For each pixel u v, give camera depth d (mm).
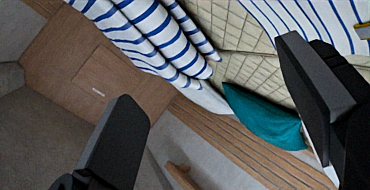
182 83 616
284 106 748
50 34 1419
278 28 391
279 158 1273
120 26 500
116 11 462
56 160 1148
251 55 599
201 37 601
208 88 1123
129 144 77
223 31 566
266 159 1314
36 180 941
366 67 332
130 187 70
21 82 1357
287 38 57
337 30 288
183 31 610
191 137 1726
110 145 68
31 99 1357
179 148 1735
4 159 872
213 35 628
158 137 1926
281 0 324
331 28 290
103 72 1671
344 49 307
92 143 65
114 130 72
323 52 51
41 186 939
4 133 978
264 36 455
